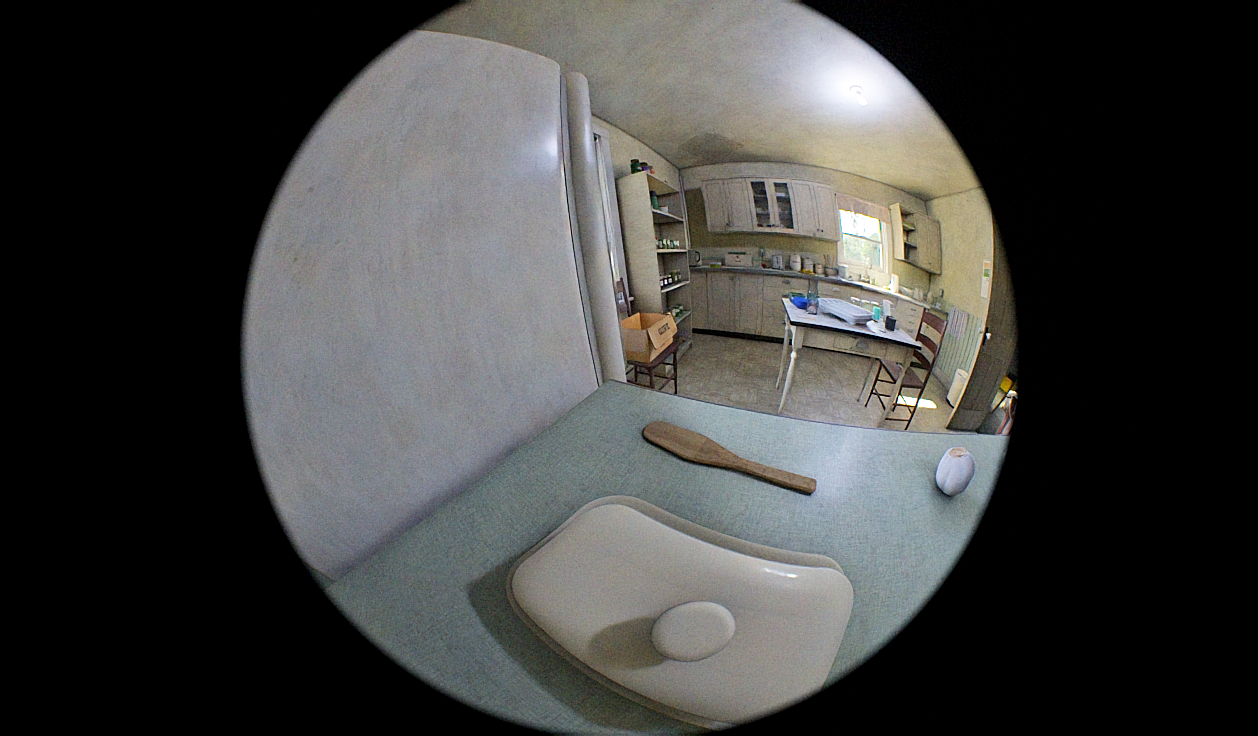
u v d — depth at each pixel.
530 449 0.192
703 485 0.139
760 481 0.128
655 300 1.775
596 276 0.307
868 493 0.065
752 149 1.517
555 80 0.119
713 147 1.677
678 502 0.130
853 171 0.914
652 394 0.262
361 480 0.051
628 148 1.516
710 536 0.089
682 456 0.167
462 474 0.158
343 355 0.055
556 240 0.232
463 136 0.088
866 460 0.092
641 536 0.065
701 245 2.913
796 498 0.101
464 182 0.118
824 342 0.853
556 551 0.059
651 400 0.251
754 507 0.109
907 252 0.837
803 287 1.876
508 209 0.170
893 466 0.065
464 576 0.056
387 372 0.097
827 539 0.058
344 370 0.056
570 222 0.261
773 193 1.765
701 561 0.051
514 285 0.200
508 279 0.193
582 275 0.299
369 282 0.071
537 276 0.222
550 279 0.237
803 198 1.562
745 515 0.106
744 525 0.099
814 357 1.904
